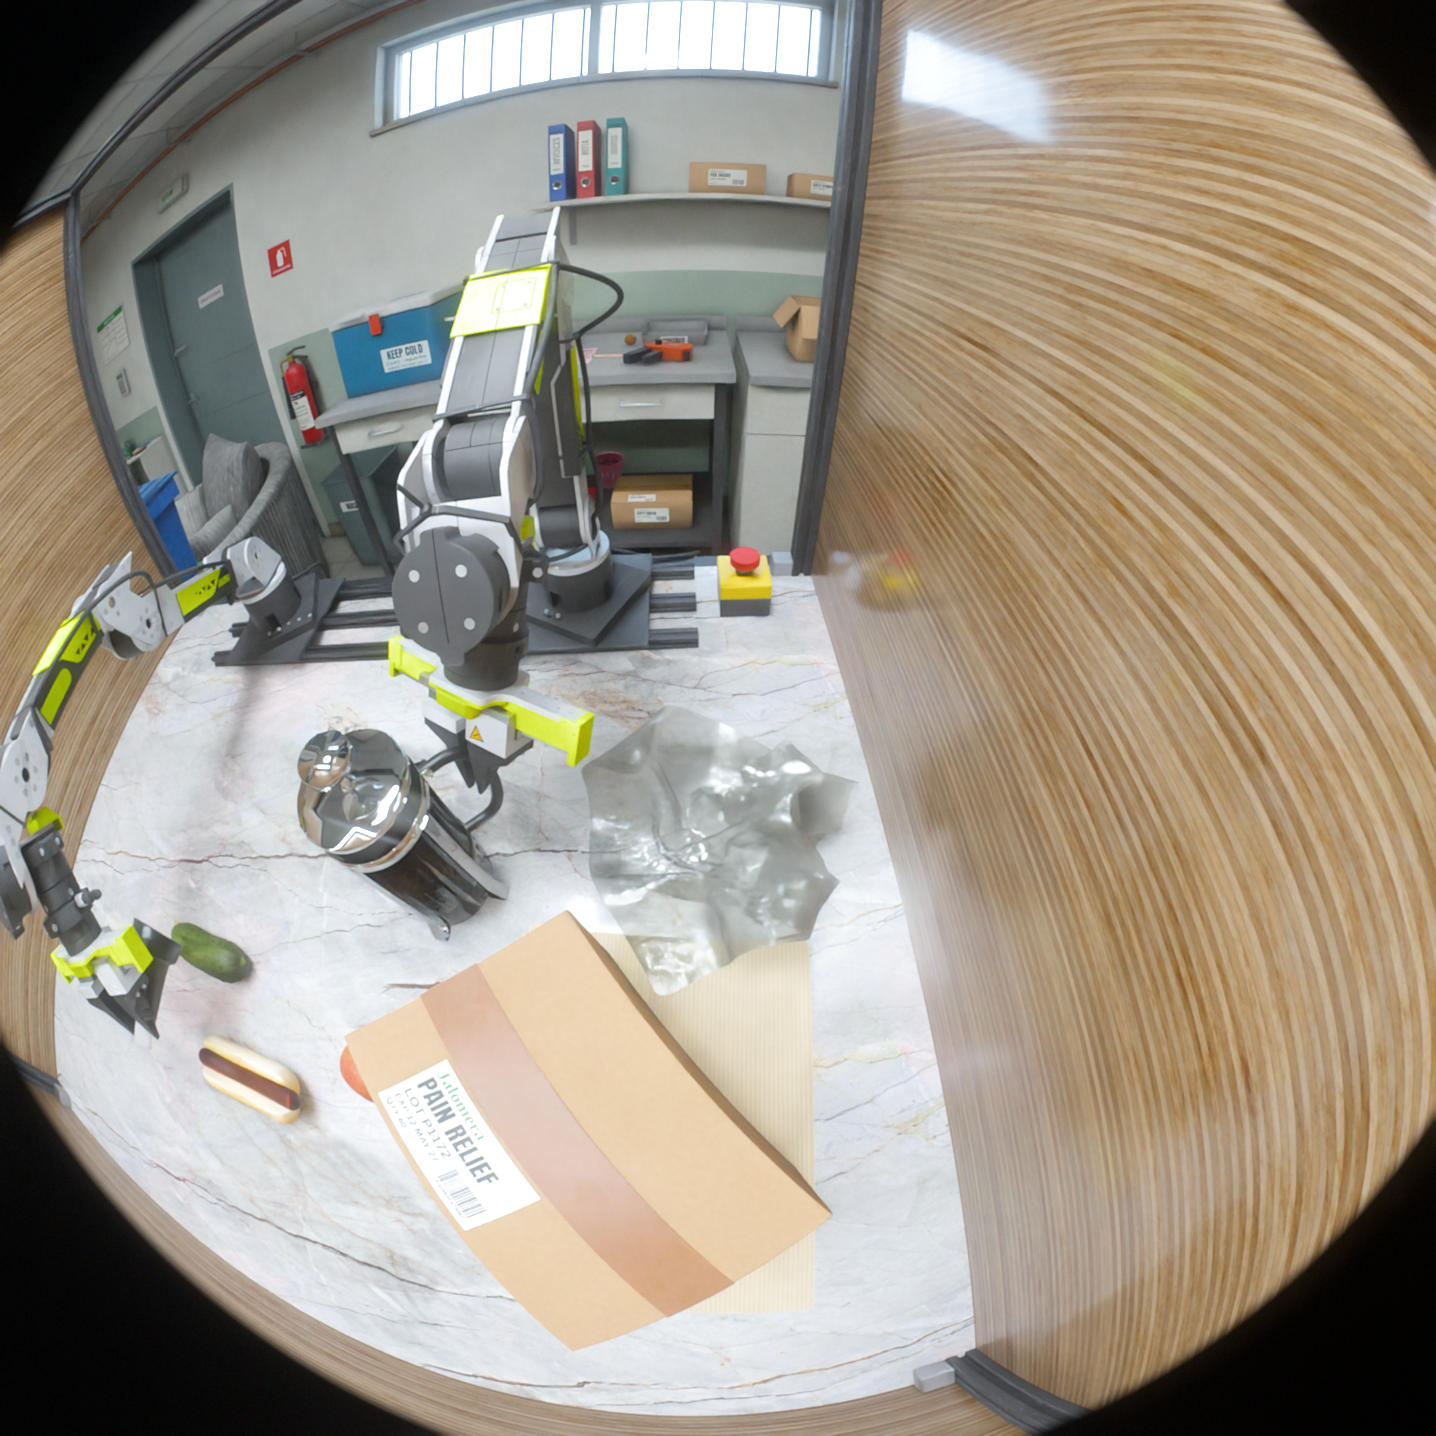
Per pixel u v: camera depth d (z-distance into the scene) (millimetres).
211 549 1265
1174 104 70
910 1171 262
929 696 396
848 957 406
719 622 695
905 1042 348
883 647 493
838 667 649
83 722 344
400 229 1343
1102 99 103
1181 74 54
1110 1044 159
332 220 1204
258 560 526
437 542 232
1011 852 275
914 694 424
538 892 431
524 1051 221
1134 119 94
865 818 505
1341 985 54
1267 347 90
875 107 320
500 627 315
